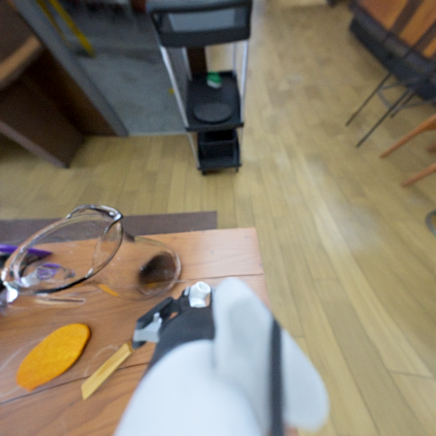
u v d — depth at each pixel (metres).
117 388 0.324
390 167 1.536
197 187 1.577
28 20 1.417
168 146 1.929
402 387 0.867
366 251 1.169
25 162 1.807
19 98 1.543
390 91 2.073
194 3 0.723
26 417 0.326
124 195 1.567
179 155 1.839
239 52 3.040
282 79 2.518
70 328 0.362
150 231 0.830
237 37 0.839
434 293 1.043
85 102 1.763
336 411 0.827
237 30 0.824
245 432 0.068
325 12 3.306
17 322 0.392
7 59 1.252
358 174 1.527
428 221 1.246
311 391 0.091
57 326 0.380
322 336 0.942
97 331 0.368
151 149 1.910
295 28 3.212
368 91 2.133
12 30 1.330
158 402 0.072
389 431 0.813
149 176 1.687
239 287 0.088
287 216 1.348
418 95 1.966
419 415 0.836
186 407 0.067
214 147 1.493
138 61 3.005
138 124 2.164
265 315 0.089
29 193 1.604
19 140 1.522
